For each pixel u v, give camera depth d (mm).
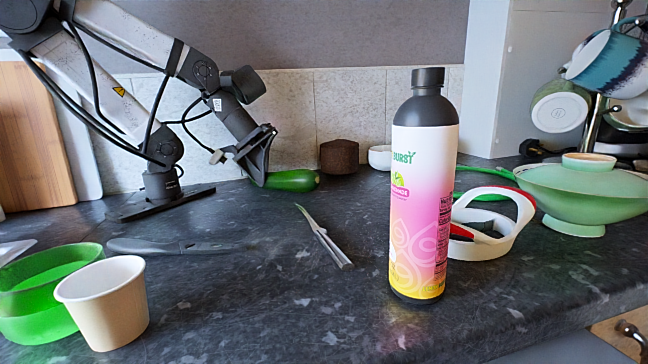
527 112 777
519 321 242
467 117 839
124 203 587
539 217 422
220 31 634
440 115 209
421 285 252
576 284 277
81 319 216
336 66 726
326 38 701
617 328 326
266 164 657
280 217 474
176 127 655
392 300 270
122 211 510
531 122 791
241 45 653
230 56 653
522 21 694
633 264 303
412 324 241
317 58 708
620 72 489
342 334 234
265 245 385
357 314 255
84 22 435
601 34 526
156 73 615
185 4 602
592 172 343
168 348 230
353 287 291
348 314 255
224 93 564
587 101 576
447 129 211
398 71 769
